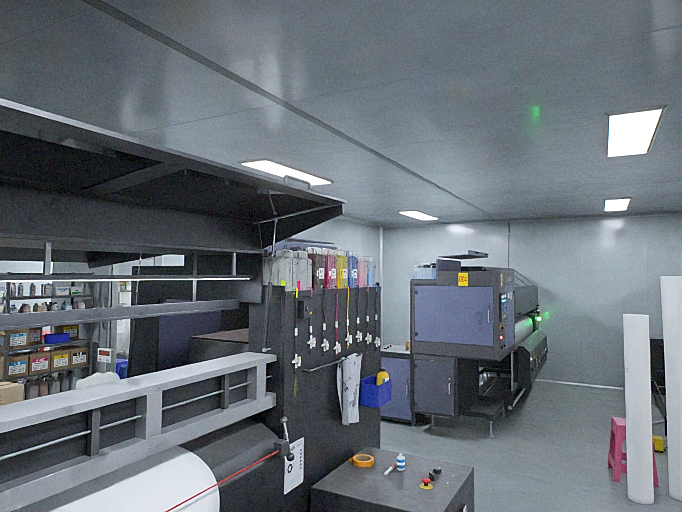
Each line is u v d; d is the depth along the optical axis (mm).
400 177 5079
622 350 7946
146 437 1525
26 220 1296
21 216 1286
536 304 8151
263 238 2180
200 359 2565
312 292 2331
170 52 2227
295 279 2244
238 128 3391
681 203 6792
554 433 5698
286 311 2144
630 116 3030
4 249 2322
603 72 2419
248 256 2228
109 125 3340
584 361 8199
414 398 5590
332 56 2259
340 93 2722
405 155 4136
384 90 2673
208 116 3135
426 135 3536
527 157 4181
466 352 5336
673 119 3141
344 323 2622
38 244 1535
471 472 2404
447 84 2584
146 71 2439
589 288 8217
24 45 2167
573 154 4068
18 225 1276
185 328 2922
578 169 4644
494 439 5479
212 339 2551
